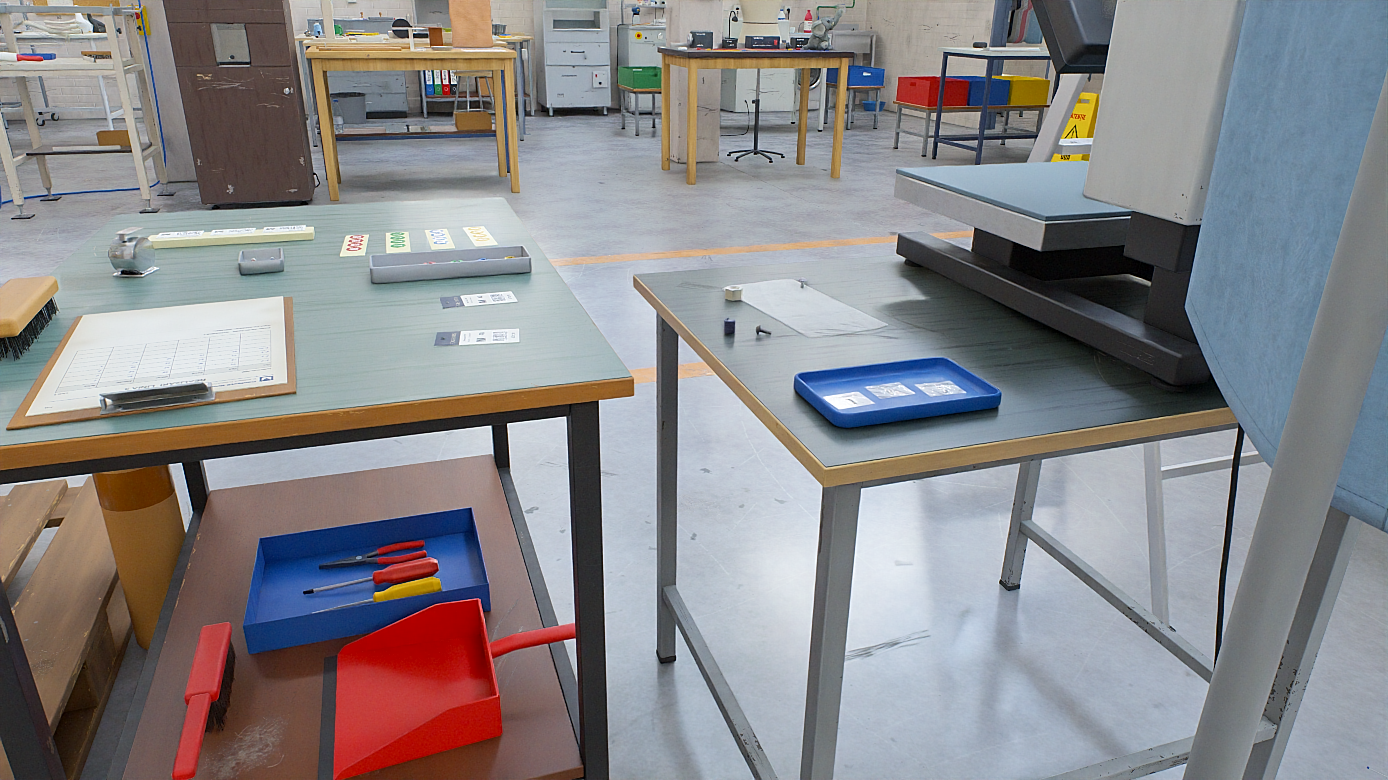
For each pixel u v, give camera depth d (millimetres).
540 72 9961
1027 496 1865
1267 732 1352
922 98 7523
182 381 872
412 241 1408
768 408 993
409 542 1549
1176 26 926
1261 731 1346
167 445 793
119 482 1593
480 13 5865
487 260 1230
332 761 1121
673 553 1634
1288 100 598
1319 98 573
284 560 1518
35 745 885
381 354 958
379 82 9311
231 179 5206
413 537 1578
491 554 1547
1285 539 528
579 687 1092
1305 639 1296
